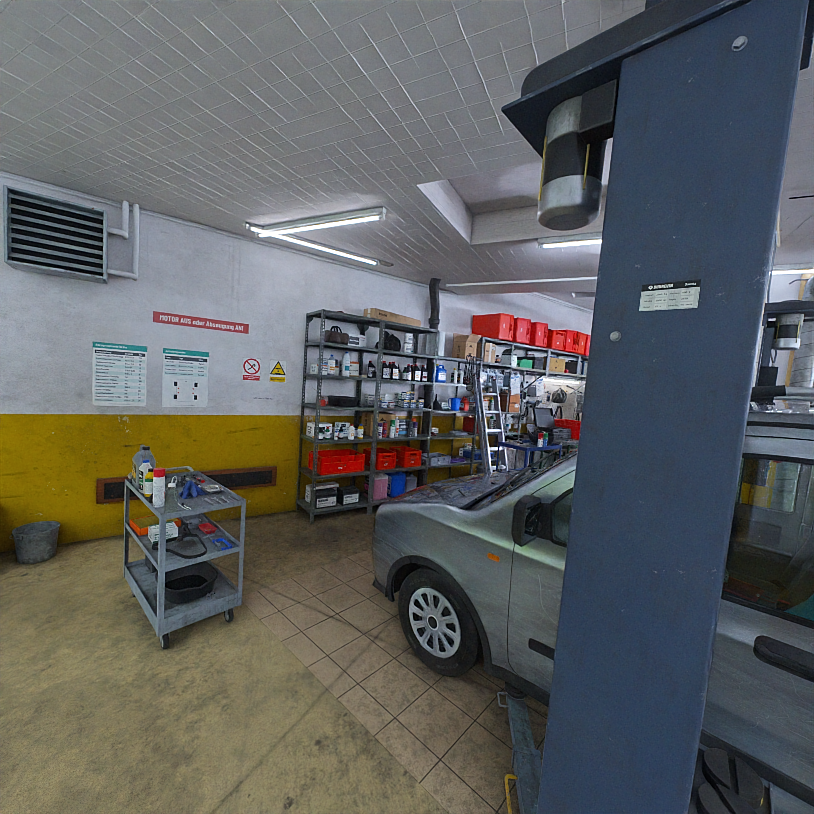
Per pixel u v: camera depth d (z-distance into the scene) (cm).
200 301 398.4
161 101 210.2
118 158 273.8
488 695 217.4
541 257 412.5
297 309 458.6
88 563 323.7
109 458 368.2
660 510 78.7
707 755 87.9
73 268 316.3
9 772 159.3
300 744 180.7
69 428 348.6
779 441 133.3
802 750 122.0
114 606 270.4
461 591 207.4
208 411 414.2
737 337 70.3
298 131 227.3
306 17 153.8
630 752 82.8
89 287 346.0
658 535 79.0
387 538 255.5
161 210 362.6
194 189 313.6
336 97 197.0
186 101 208.6
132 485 276.1
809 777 122.2
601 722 86.8
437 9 146.4
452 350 577.3
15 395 325.7
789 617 124.8
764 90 67.6
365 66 175.9
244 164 269.0
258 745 178.7
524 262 433.1
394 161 251.2
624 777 83.7
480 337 566.0
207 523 290.2
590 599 88.2
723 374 71.7
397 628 269.7
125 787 157.0
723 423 71.8
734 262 70.5
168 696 201.1
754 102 68.5
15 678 205.1
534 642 183.5
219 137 239.3
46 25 166.9
